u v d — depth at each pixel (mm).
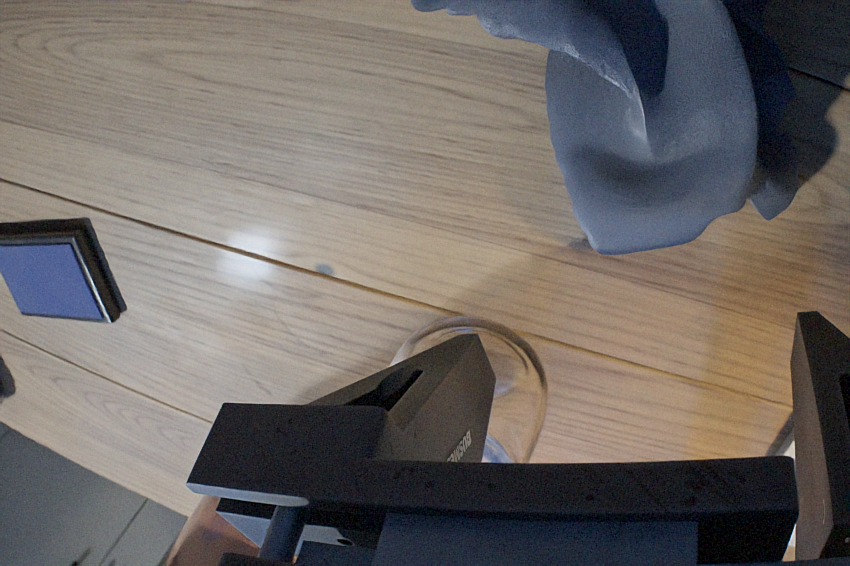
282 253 335
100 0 281
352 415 93
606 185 232
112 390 463
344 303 341
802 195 238
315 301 346
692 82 194
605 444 343
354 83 271
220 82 289
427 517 80
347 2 252
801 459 107
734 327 281
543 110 254
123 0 278
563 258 289
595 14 191
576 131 232
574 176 241
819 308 262
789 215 244
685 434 323
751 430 309
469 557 74
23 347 478
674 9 190
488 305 315
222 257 350
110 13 284
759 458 67
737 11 202
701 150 210
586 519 72
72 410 505
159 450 489
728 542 70
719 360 293
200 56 284
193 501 519
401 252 313
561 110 230
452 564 74
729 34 179
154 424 469
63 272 381
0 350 496
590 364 316
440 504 78
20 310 424
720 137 201
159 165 327
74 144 338
